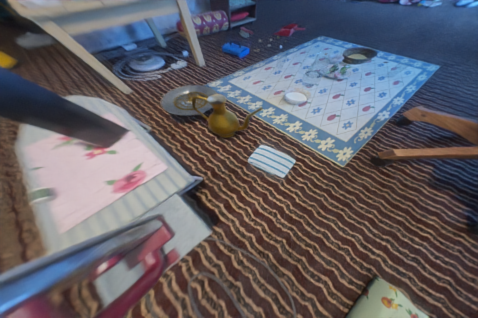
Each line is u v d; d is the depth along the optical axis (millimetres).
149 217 241
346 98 777
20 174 542
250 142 618
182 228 270
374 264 386
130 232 195
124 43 1156
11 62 983
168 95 671
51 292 126
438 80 867
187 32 767
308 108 735
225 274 377
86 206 283
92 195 296
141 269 237
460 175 525
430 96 782
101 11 530
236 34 1303
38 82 891
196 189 504
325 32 1312
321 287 361
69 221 268
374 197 484
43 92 228
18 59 1066
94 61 620
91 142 316
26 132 396
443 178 520
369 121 680
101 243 163
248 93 810
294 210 463
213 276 372
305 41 1204
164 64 1005
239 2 1223
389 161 504
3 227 443
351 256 396
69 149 361
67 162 340
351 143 609
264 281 368
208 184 514
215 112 456
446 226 434
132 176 319
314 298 350
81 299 353
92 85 868
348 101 763
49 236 256
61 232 260
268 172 530
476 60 1000
